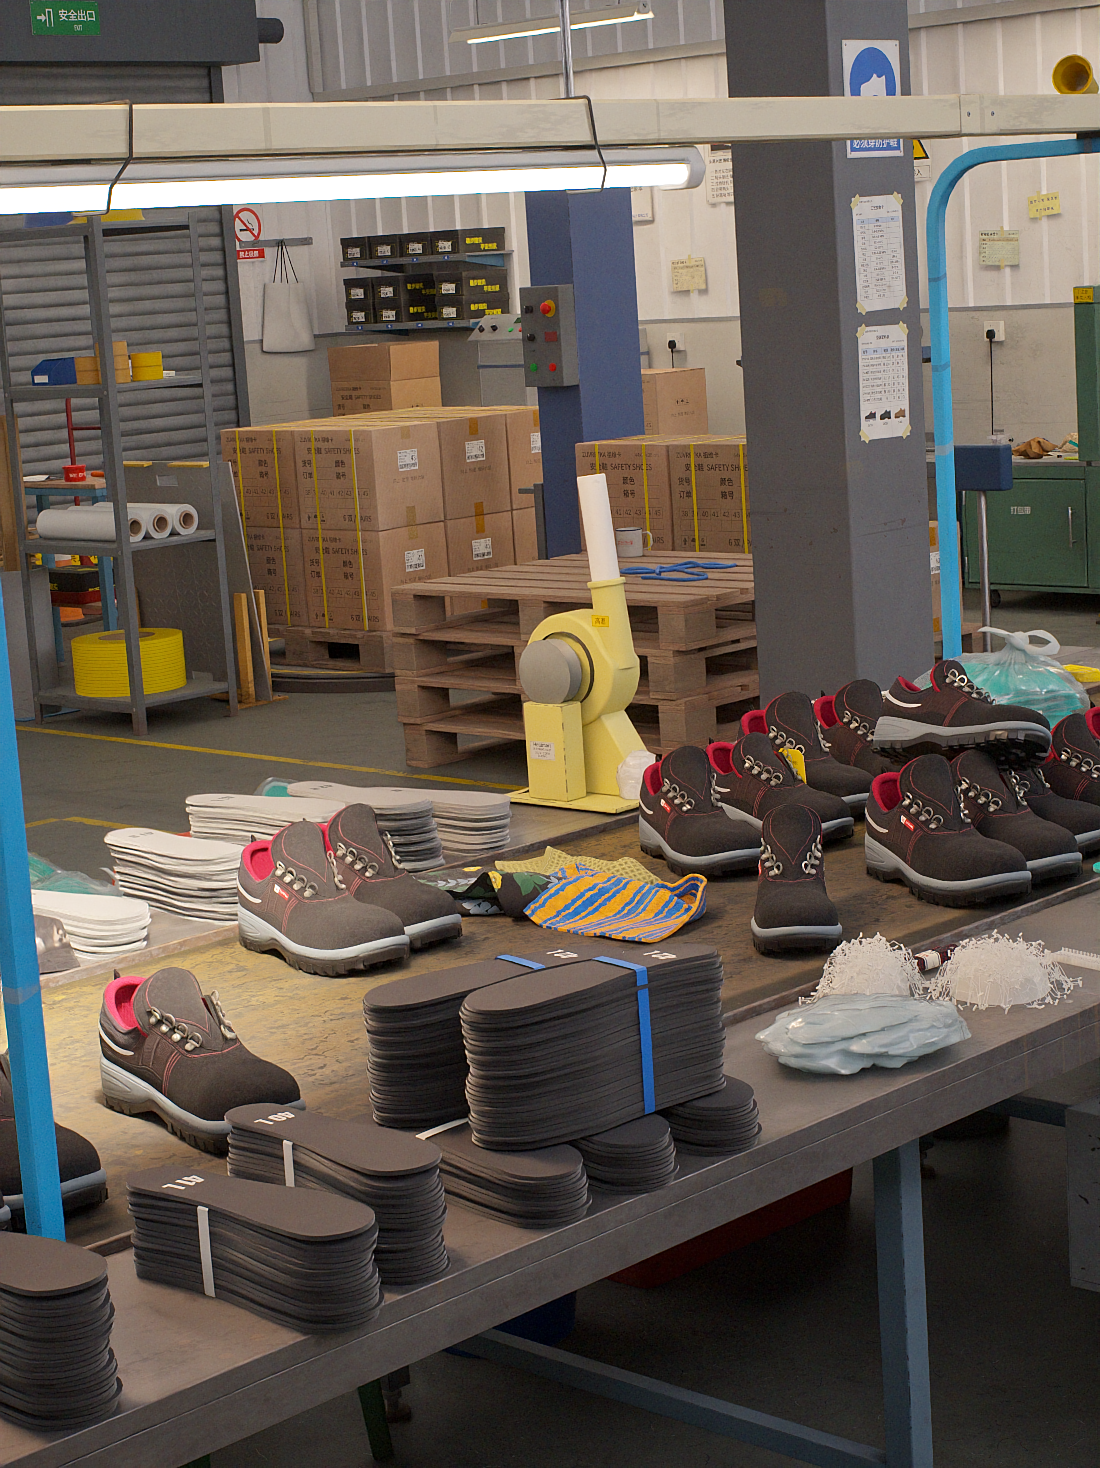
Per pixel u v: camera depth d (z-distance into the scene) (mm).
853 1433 3739
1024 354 12171
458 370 14632
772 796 3881
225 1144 2660
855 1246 4427
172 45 13855
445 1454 3758
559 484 10254
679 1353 4047
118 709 9885
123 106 2992
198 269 9854
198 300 9864
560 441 10214
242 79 14644
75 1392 2058
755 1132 2600
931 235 4648
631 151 3590
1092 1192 3470
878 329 7434
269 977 3339
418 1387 3987
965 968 3051
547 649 4194
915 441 7589
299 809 3754
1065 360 12031
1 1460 2015
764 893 3328
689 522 9600
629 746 4231
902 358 7518
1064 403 12071
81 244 13944
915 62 12335
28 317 13733
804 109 3799
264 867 3526
